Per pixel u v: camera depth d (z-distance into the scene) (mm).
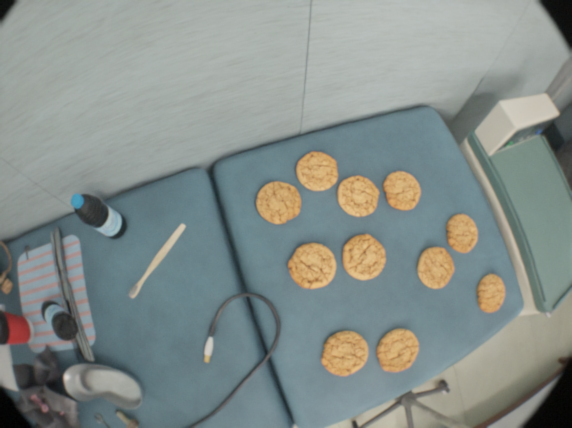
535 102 541
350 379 471
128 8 272
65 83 324
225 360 489
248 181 616
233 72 452
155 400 453
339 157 634
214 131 581
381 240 567
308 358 489
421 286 531
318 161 613
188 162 648
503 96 821
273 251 564
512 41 518
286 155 637
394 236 569
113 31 292
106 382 458
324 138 652
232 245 610
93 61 319
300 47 443
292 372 480
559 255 535
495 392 960
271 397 466
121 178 602
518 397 918
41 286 525
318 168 607
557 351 975
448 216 582
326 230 577
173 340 501
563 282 505
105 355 482
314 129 698
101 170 546
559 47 553
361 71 542
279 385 507
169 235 577
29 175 445
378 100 659
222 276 548
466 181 612
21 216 542
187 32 347
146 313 519
